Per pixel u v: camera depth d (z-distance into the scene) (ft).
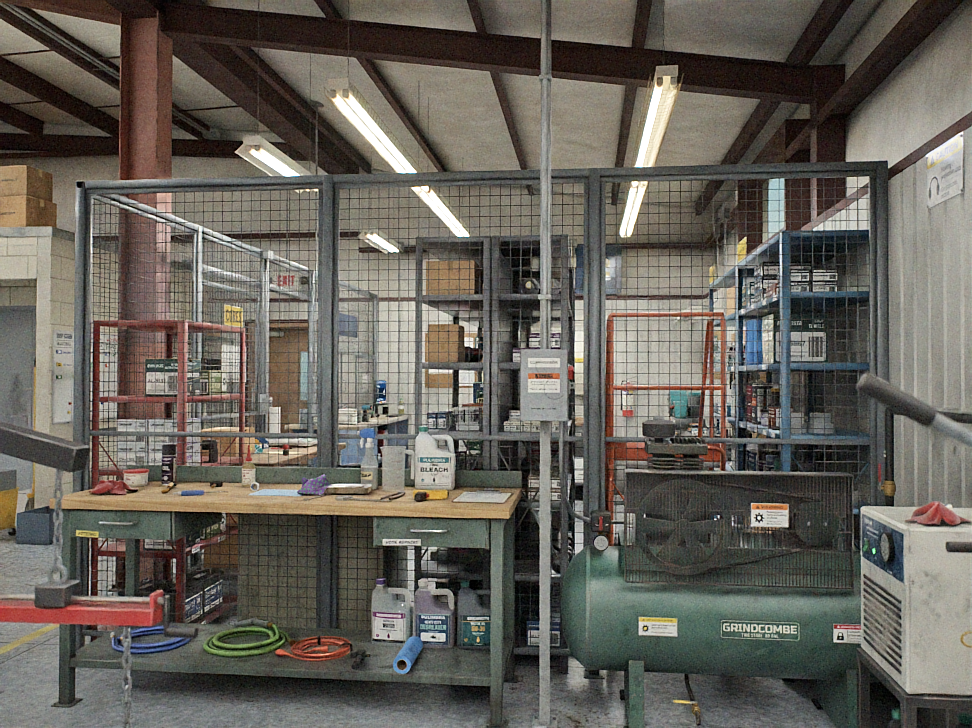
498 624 11.290
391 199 35.069
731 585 10.755
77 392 14.260
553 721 11.428
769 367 14.068
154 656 12.131
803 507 10.665
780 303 13.217
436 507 11.314
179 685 12.780
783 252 13.122
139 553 13.880
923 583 7.629
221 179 14.034
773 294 14.253
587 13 16.944
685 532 10.926
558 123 24.675
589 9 16.753
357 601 13.736
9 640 14.911
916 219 11.811
